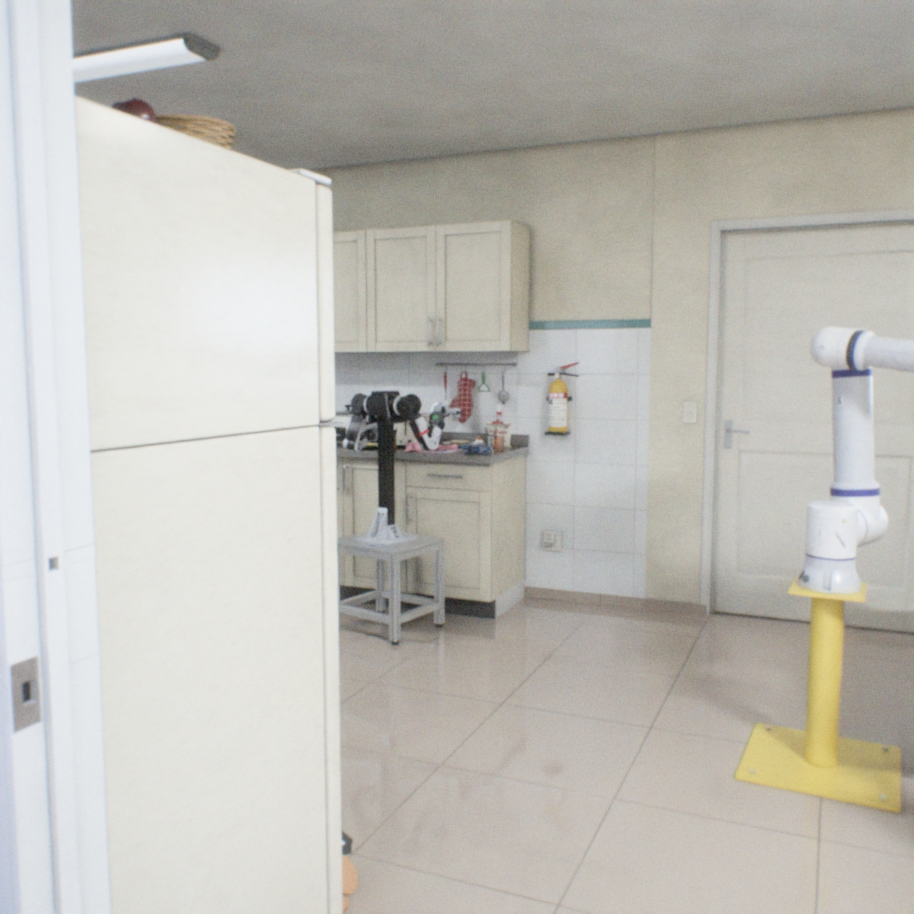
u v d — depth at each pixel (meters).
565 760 3.081
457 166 5.175
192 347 1.354
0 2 0.944
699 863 2.444
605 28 3.229
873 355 2.797
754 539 4.790
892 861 2.453
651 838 2.573
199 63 3.602
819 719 2.984
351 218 5.485
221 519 1.435
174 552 1.336
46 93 1.003
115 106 1.438
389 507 4.528
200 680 1.404
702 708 3.546
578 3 3.005
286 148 5.018
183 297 1.330
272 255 1.533
